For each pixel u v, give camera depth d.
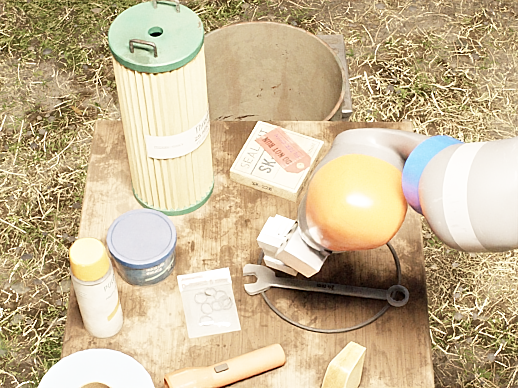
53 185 3.099
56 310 2.842
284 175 1.977
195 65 1.723
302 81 2.714
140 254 1.813
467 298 2.849
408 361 1.773
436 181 1.311
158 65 1.663
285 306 1.842
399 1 3.558
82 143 3.194
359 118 3.242
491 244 1.292
